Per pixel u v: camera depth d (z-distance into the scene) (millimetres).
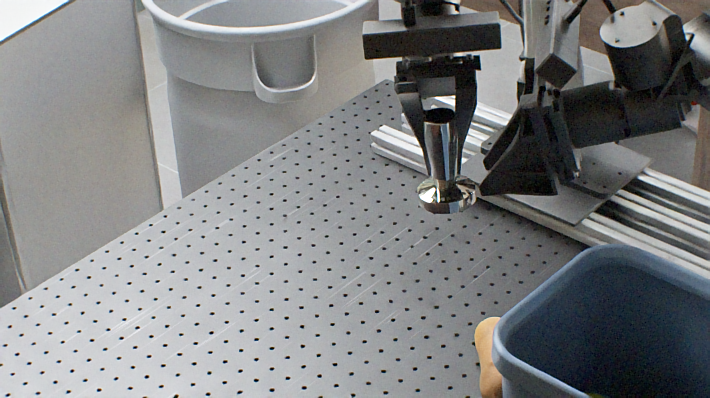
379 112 1908
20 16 2325
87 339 1498
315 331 1495
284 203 1718
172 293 1566
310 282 1573
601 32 1123
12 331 1515
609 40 1112
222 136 2804
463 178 1280
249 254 1626
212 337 1493
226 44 2651
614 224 1593
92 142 2580
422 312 1515
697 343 1088
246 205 1718
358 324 1502
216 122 2793
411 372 1428
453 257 1603
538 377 970
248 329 1503
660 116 1149
